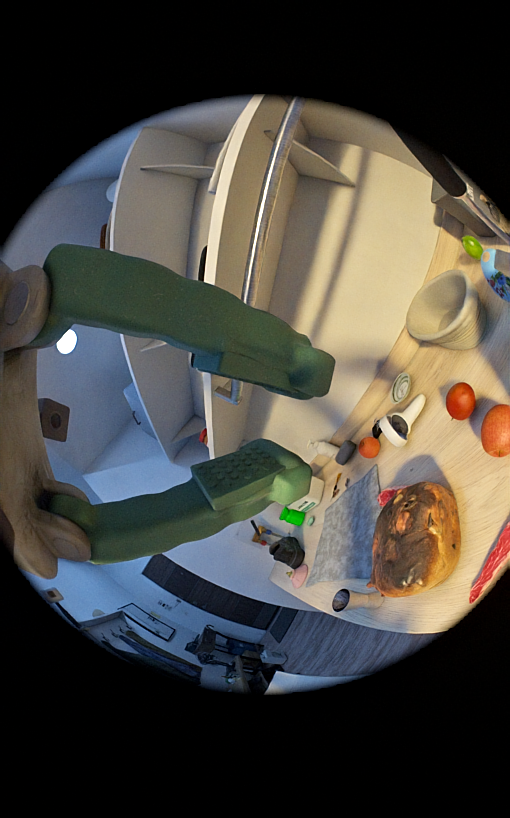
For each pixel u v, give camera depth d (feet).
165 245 1.322
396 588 0.276
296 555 1.661
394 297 1.233
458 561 0.196
